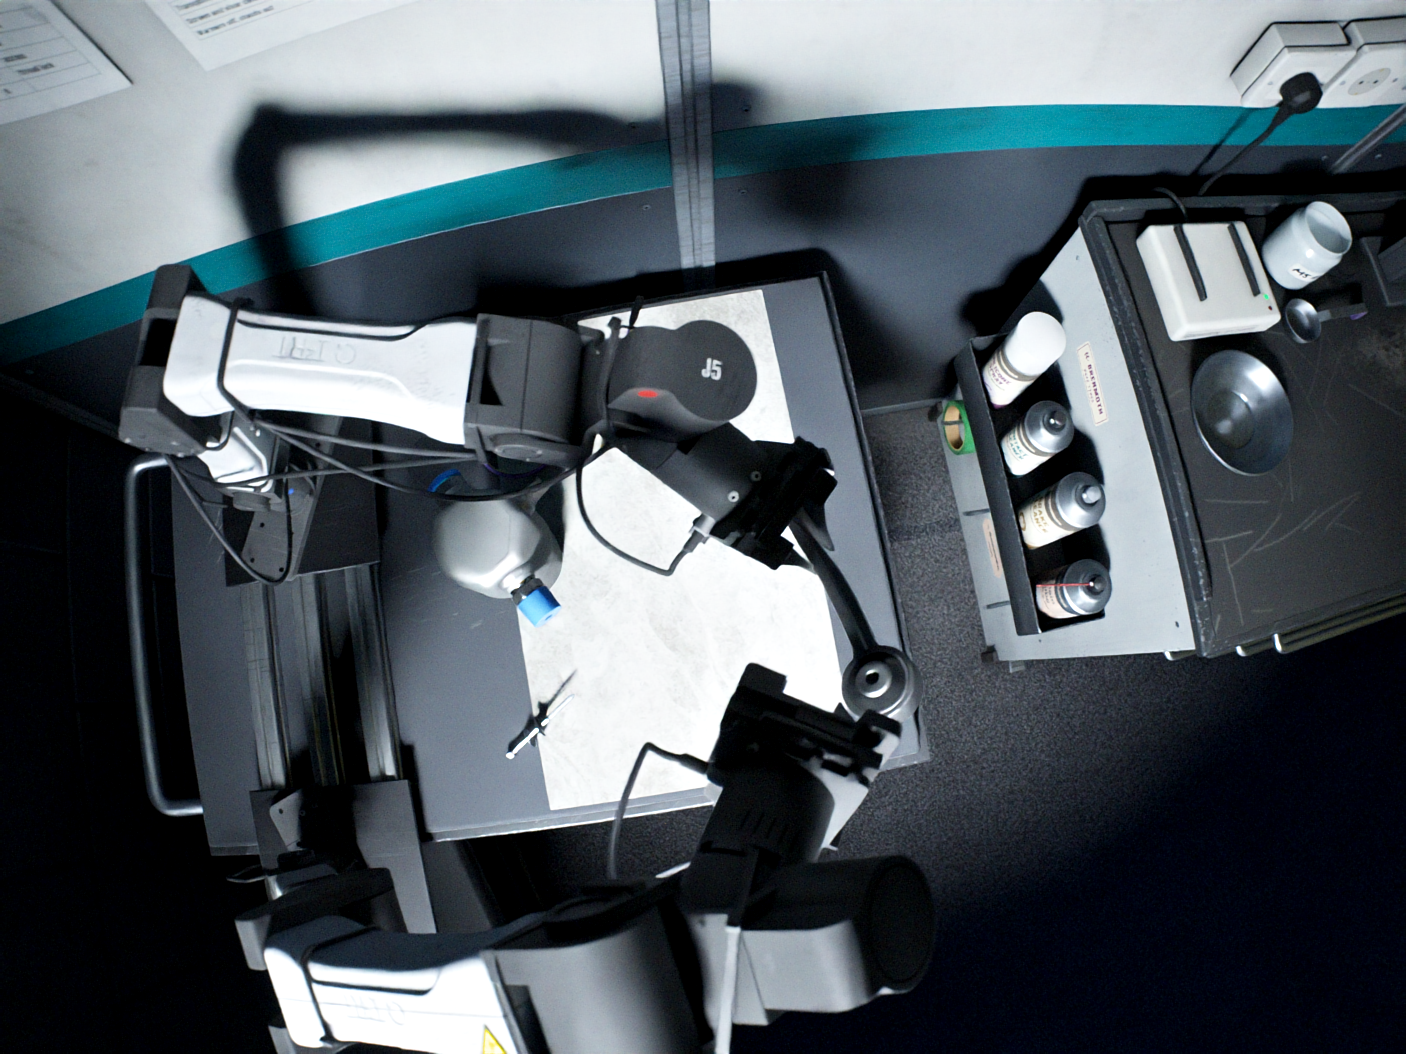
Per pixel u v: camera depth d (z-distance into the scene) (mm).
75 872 796
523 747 824
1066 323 967
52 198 543
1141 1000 1509
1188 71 658
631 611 847
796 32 584
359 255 781
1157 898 1554
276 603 852
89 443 984
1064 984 1524
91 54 424
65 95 448
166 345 451
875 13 570
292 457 793
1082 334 931
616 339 437
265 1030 1074
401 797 779
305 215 687
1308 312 813
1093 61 644
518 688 835
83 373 840
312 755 792
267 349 417
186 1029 902
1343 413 802
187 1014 913
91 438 990
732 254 949
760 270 1003
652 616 846
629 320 898
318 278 802
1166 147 802
